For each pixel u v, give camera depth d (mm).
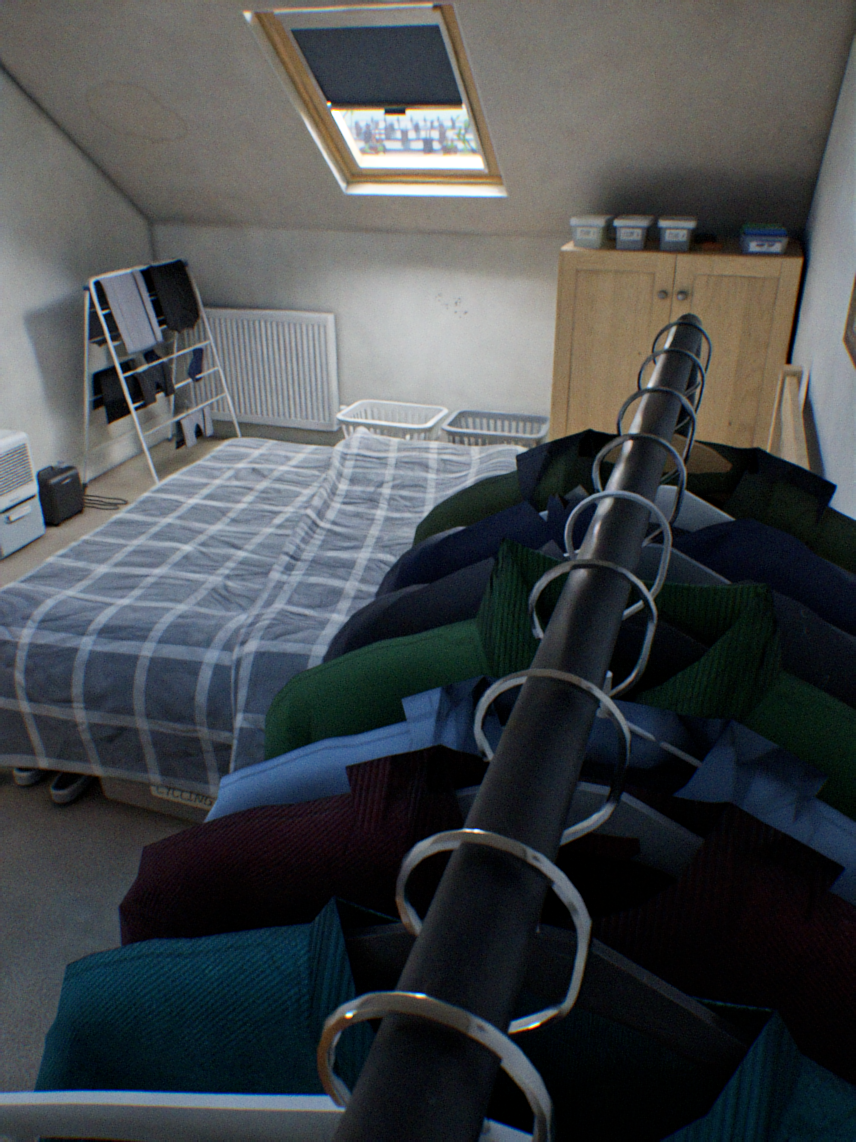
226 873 452
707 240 3659
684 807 380
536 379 4445
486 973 183
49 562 2383
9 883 2125
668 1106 363
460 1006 175
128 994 389
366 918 366
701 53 2933
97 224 4353
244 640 1974
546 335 4339
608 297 3578
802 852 366
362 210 4238
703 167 3484
